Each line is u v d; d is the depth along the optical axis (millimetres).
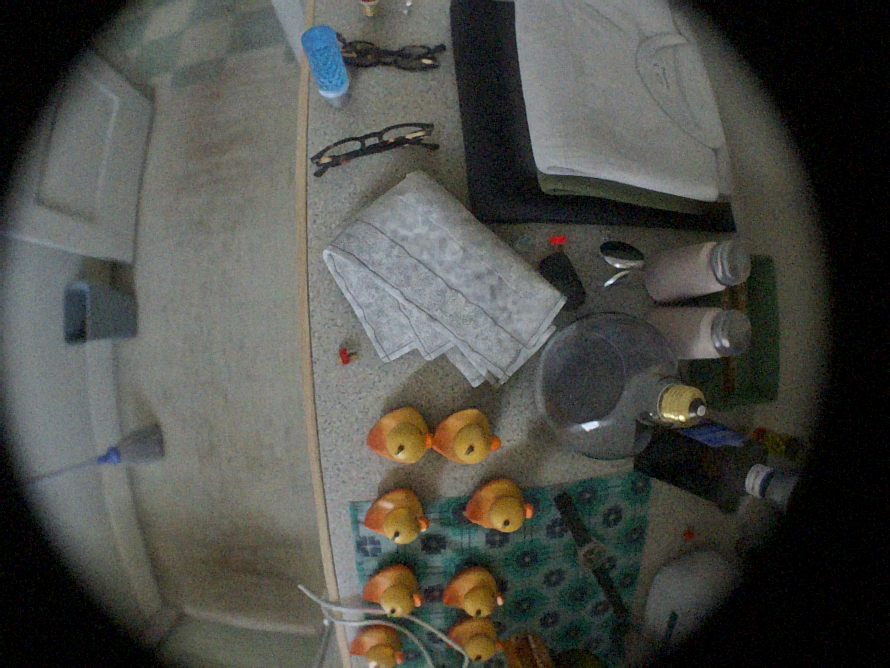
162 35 1288
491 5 316
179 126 1262
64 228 861
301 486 1206
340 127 334
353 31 339
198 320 1230
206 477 1208
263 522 1201
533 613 312
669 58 273
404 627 313
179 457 1211
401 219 294
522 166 315
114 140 1050
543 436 321
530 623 312
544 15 261
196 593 1187
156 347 1228
